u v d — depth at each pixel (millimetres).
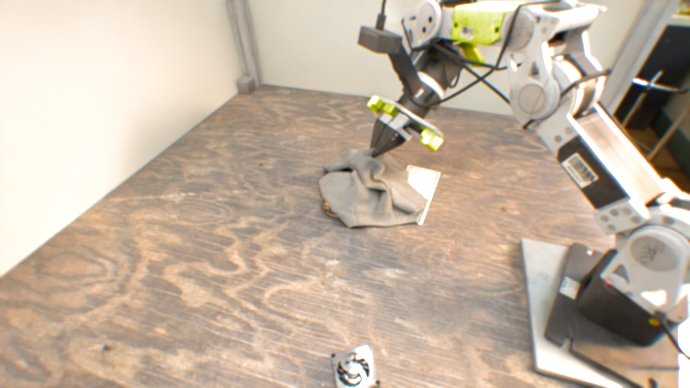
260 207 570
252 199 585
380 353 385
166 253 494
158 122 673
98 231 527
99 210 563
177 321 414
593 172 345
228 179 628
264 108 847
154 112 659
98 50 531
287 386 358
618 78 674
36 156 475
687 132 2081
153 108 654
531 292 432
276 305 431
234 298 438
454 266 478
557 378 365
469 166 662
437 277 464
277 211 563
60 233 524
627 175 336
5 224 455
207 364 375
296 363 376
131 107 607
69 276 463
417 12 470
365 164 546
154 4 612
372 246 506
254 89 925
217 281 458
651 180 342
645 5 608
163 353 384
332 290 448
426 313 423
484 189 608
